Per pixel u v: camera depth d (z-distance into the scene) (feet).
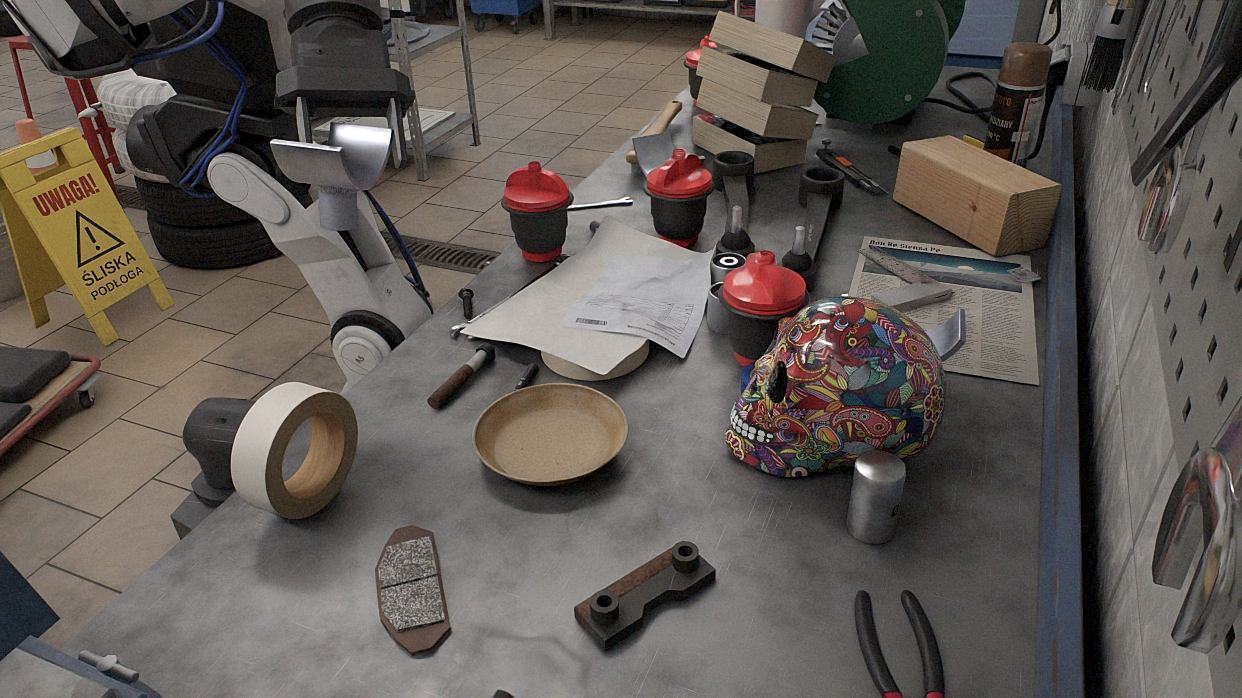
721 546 2.406
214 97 4.281
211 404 5.909
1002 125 4.144
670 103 5.175
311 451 2.643
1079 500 2.241
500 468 2.670
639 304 3.445
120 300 9.521
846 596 2.250
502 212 11.115
